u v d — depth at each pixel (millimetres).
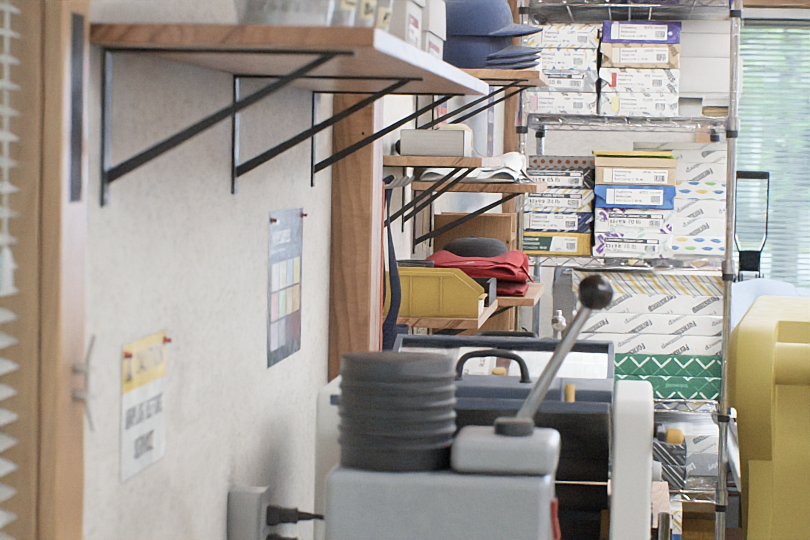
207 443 2536
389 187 3735
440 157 4131
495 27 4816
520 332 3355
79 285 1851
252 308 2817
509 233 5386
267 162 2903
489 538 2066
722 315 5707
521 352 3296
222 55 2104
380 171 3629
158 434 2261
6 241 1748
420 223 5058
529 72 4765
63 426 1810
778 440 3540
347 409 2105
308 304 3312
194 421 2456
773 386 3432
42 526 1804
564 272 7582
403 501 2073
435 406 2088
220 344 2601
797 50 8211
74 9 1809
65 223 1799
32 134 1781
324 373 3509
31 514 1799
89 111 1942
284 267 3063
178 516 2381
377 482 2076
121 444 2096
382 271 3752
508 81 4995
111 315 2046
